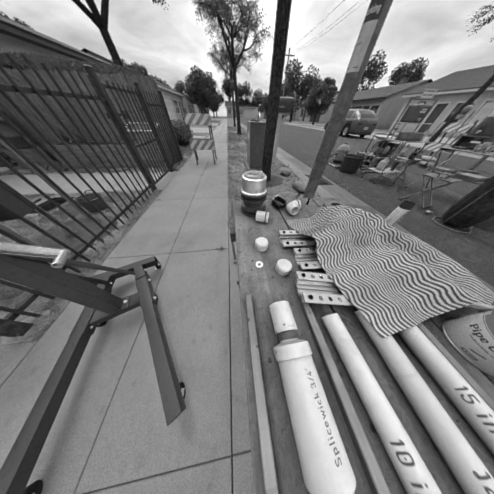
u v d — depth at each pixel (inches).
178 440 21.58
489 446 4.96
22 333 30.93
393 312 7.66
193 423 22.79
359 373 5.90
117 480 19.10
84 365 27.61
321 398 4.89
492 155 68.67
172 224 62.83
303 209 17.92
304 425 4.50
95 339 30.78
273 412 5.65
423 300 8.46
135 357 28.71
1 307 28.52
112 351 29.33
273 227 14.90
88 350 29.35
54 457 20.23
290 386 5.23
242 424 22.84
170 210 71.71
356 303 8.14
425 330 7.57
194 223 63.78
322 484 3.76
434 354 6.40
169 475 19.48
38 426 18.94
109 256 48.30
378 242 11.58
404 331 7.30
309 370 5.38
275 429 5.34
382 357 6.78
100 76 98.71
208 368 27.75
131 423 22.63
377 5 35.47
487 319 6.54
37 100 102.65
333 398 5.97
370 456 4.71
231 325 33.47
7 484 15.89
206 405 24.23
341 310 8.68
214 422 22.92
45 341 30.29
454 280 9.74
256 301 8.97
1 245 12.64
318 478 3.84
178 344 30.49
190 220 65.48
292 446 5.07
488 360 6.38
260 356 6.94
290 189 97.18
